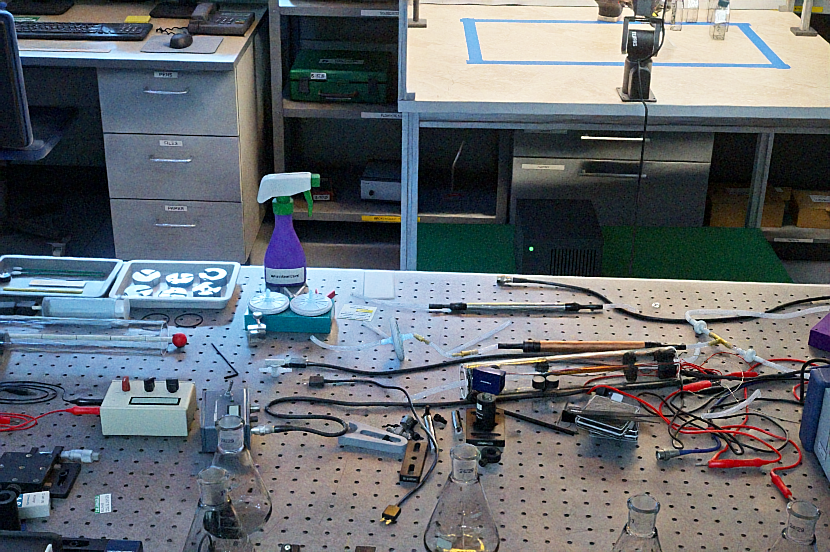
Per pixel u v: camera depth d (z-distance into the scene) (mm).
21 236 4289
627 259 3646
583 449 1546
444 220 4184
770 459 1532
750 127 2819
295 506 1430
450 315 1868
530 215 3500
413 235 2941
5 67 3584
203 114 3772
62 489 1439
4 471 1447
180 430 1548
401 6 2688
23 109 3683
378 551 1358
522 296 1930
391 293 1930
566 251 3378
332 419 1580
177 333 1758
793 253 4202
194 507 1425
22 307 1839
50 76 4451
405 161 2858
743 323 1860
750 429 1594
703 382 1681
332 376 1699
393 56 4401
